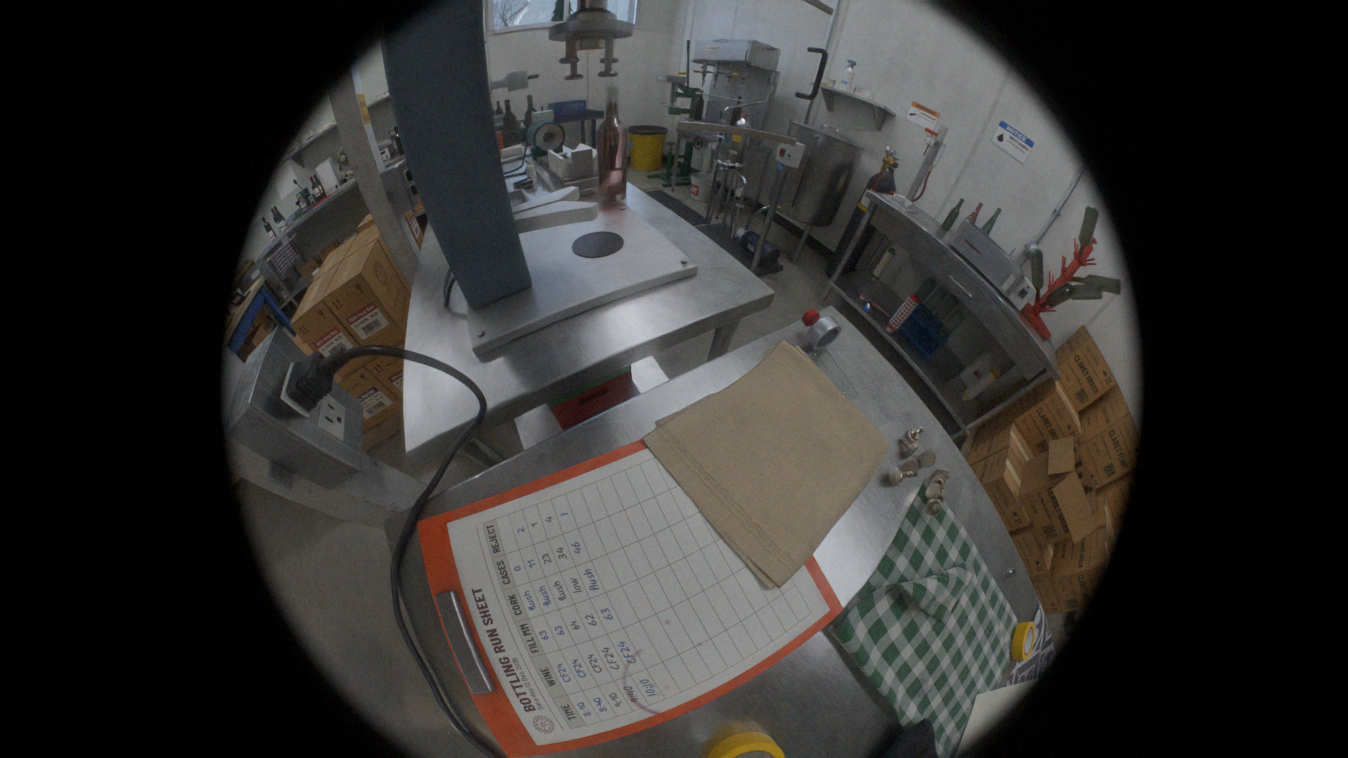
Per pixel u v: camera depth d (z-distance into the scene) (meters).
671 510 0.217
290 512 0.539
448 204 0.230
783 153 1.136
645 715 0.123
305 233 1.070
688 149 2.547
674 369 1.358
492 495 0.206
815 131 1.187
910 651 0.147
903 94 0.887
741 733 0.117
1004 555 0.194
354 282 0.489
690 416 0.260
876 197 1.080
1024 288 0.673
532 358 0.357
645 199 0.665
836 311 0.390
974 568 0.189
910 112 0.939
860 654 0.145
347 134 0.163
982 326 1.252
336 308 0.481
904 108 0.952
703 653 0.157
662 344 0.420
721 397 0.277
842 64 1.032
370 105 0.737
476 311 0.368
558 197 0.381
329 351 0.530
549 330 0.386
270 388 0.057
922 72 0.675
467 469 0.972
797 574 0.195
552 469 0.227
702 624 0.170
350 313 0.533
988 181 0.797
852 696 0.131
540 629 0.152
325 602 0.416
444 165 0.192
